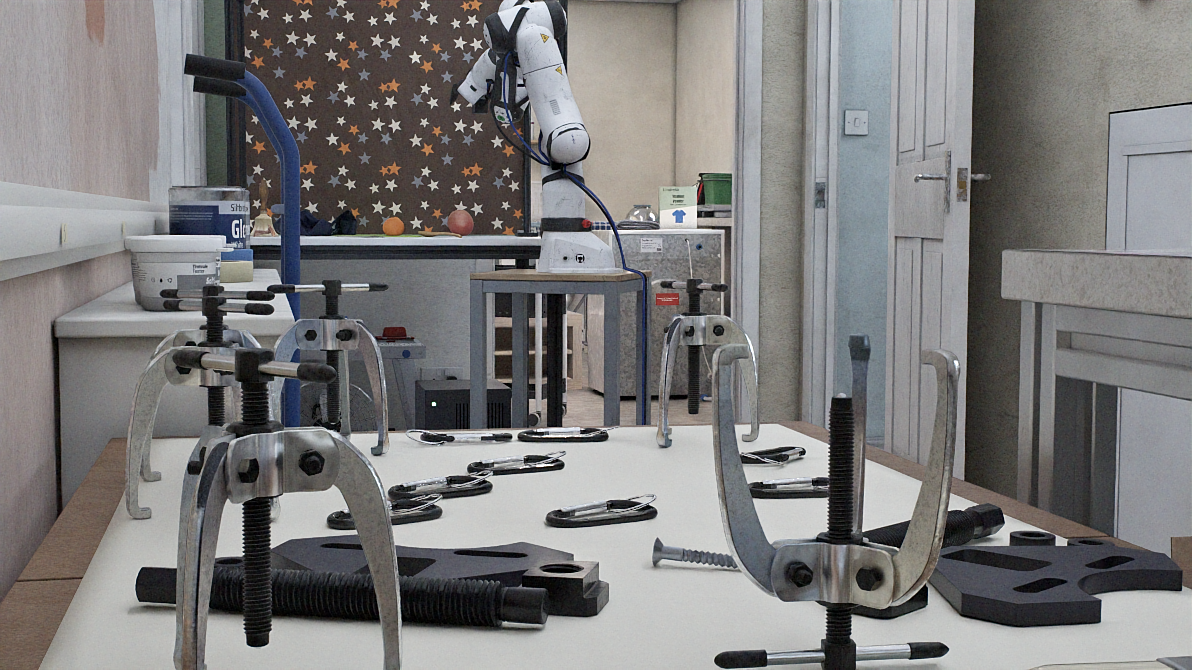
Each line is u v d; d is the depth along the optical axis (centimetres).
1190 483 336.7
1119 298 96.9
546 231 416.0
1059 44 388.7
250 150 481.9
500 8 427.7
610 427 131.4
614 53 1158.7
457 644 64.4
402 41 489.2
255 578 55.8
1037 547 79.1
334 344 116.0
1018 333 411.0
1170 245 342.8
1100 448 108.0
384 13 487.4
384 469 108.7
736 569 78.1
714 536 86.4
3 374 100.9
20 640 65.1
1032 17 402.0
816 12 554.9
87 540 85.1
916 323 429.6
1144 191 352.6
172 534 86.5
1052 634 66.5
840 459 59.9
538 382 700.9
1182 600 72.6
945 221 393.9
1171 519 343.8
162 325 125.4
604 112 1160.4
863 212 579.1
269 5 480.1
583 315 1108.8
